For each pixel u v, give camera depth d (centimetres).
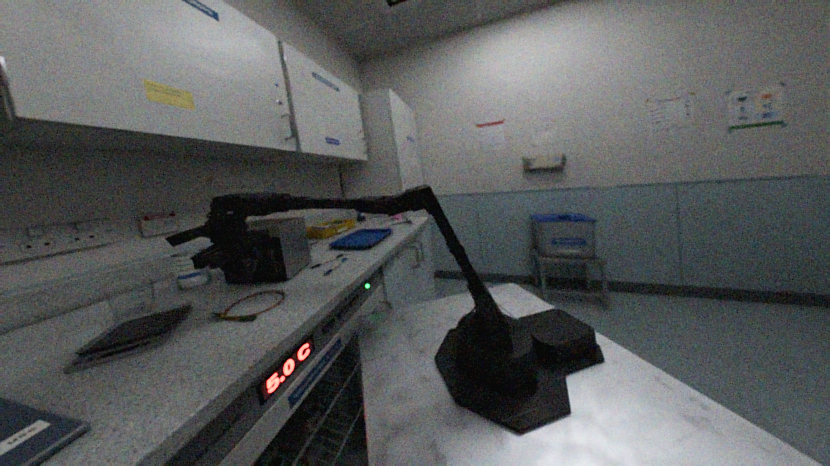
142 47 48.1
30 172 48.7
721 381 88.6
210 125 58.8
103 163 58.3
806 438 69.1
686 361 98.6
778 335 108.3
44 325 44.5
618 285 155.6
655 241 146.6
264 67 76.5
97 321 44.4
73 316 47.2
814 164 120.3
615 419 29.3
